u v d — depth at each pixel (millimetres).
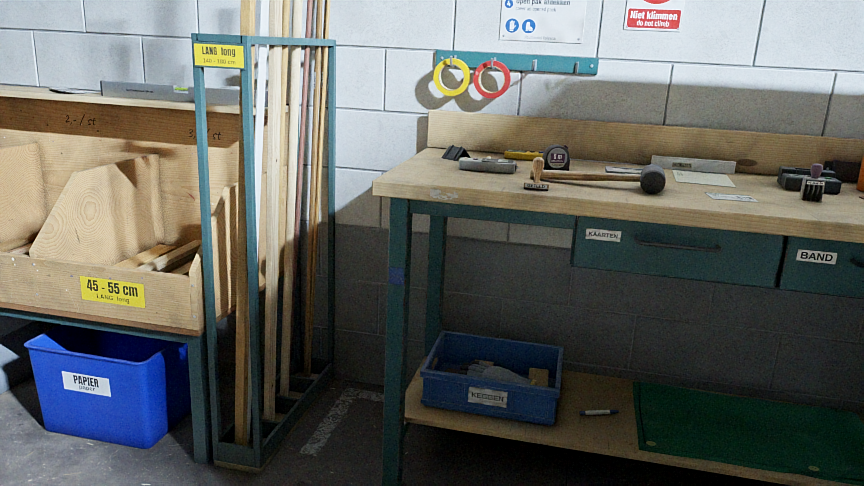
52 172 2526
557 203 1543
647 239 1560
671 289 2160
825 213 1504
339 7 2153
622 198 1556
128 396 1991
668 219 1498
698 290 2142
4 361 2307
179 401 2171
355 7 2142
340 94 2229
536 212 1606
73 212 2027
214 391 1911
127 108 2384
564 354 2300
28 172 2474
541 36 2039
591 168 1933
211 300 1833
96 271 1866
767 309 2110
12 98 2478
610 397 2086
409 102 2185
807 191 1624
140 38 2336
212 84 2321
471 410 1944
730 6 1908
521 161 1994
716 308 2144
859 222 1434
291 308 2186
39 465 1949
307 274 2295
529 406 1908
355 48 2178
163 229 2483
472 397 1940
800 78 1917
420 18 2106
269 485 1911
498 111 2130
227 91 2186
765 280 1526
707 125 2005
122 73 2385
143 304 1860
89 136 2449
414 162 1891
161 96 2239
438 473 2001
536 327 2296
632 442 1851
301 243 2409
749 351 2158
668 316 2185
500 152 2123
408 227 1687
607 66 2023
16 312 2000
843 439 1884
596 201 1524
